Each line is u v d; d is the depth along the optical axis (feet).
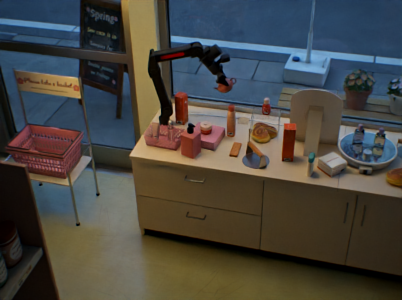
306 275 10.026
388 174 8.944
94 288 9.855
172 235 10.810
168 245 10.683
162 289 9.814
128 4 9.973
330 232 9.543
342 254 9.750
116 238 10.857
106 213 11.448
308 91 9.174
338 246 9.672
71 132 10.998
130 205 11.638
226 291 9.757
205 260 10.356
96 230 11.046
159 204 10.250
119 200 11.772
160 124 10.350
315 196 9.197
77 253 10.548
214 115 10.680
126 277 10.050
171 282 9.940
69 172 10.440
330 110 9.332
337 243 9.639
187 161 9.528
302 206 9.387
